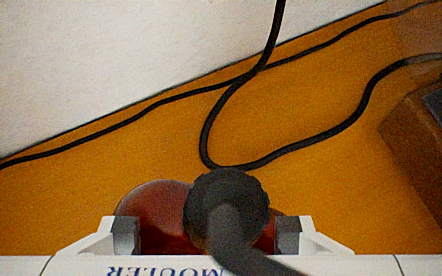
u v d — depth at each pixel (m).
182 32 0.415
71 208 0.437
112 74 0.419
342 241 0.454
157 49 0.419
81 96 0.425
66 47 0.362
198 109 0.479
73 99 0.423
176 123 0.472
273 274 0.086
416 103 0.416
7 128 0.413
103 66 0.403
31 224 0.429
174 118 0.474
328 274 0.195
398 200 0.473
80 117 0.453
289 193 0.463
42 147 0.451
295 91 0.496
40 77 0.377
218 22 0.428
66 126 0.454
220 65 0.495
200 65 0.476
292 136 0.481
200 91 0.481
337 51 0.516
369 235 0.459
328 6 0.497
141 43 0.401
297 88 0.498
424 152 0.425
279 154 0.468
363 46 0.522
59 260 0.203
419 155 0.432
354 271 0.197
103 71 0.409
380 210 0.468
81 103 0.434
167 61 0.442
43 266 0.199
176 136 0.468
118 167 0.453
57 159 0.449
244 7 0.428
